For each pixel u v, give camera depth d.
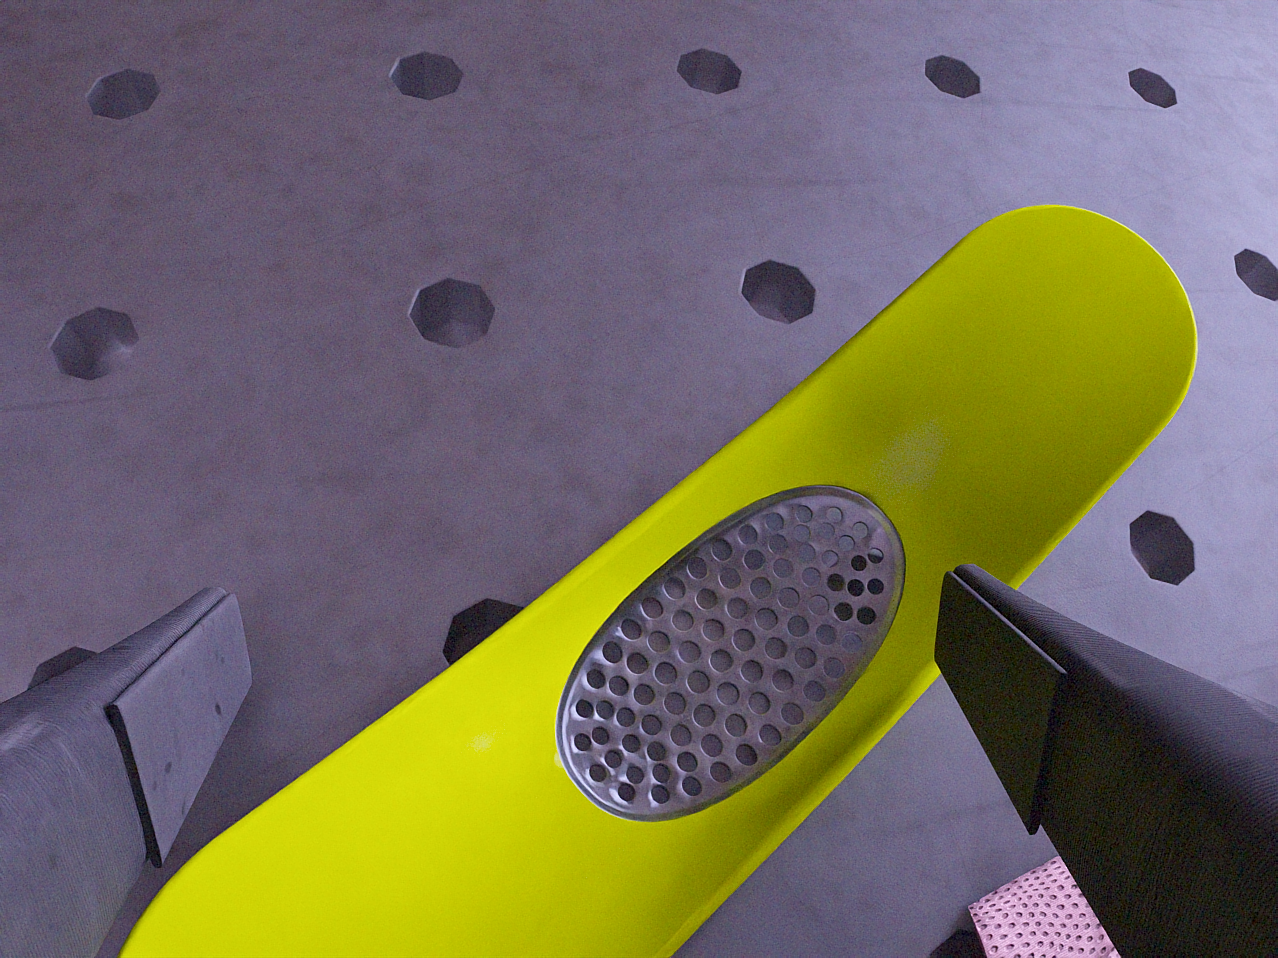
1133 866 0.068
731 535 0.126
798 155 0.163
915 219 0.161
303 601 0.117
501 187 0.150
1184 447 0.149
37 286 0.130
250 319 0.133
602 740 0.115
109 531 0.117
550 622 0.112
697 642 0.121
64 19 0.154
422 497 0.125
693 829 0.106
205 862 0.083
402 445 0.128
